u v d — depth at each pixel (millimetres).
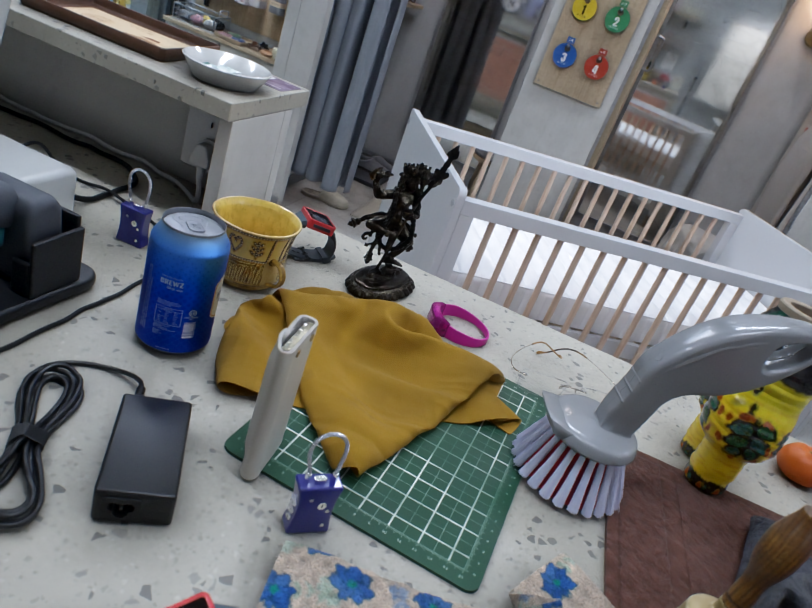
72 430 483
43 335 561
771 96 3622
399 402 624
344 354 670
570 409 597
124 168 902
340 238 933
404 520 508
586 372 822
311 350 631
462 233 1703
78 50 758
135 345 588
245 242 692
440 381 669
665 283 2303
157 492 426
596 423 589
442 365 686
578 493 572
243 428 538
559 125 2713
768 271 2510
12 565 383
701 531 612
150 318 569
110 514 422
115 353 571
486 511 545
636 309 1999
